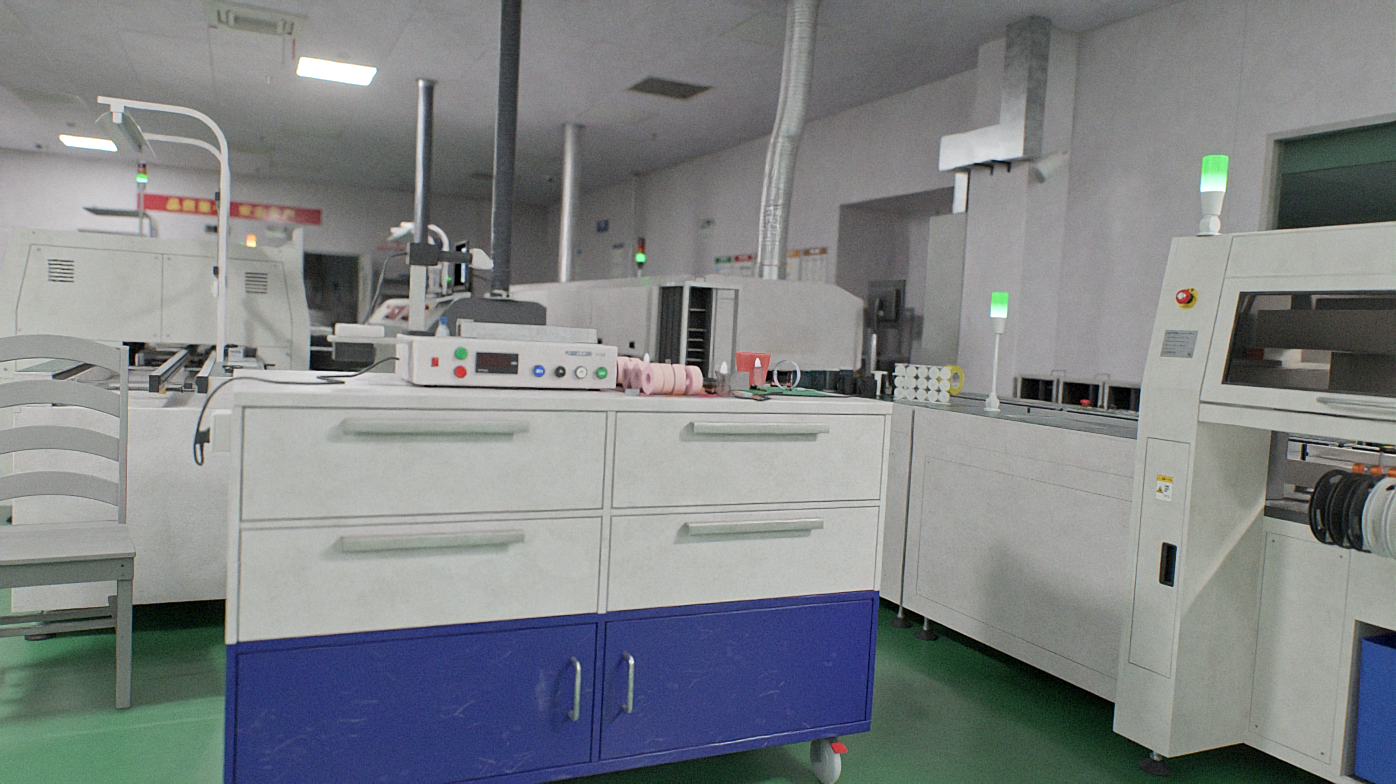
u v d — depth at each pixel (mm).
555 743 2115
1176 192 5593
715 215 11053
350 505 1893
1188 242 2617
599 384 2252
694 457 2205
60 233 4837
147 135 4781
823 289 6029
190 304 5107
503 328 2318
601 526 2127
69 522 2984
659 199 12554
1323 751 2487
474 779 2048
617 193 13972
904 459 3821
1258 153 5146
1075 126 6285
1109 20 5976
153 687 2893
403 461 1930
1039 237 6263
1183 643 2548
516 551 2044
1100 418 3695
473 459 1989
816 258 9079
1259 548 2650
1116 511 2895
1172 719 2553
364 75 8383
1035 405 4243
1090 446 2988
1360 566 2415
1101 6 5741
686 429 2191
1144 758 2716
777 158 5886
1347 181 5266
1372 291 2163
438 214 16395
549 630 2089
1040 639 3157
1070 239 6302
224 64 8258
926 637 3748
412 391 1981
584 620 2122
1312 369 2826
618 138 10608
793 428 2281
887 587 3902
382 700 1949
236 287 5194
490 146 11529
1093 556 2969
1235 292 2464
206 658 3152
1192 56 5518
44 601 3208
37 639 3229
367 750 1944
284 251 5280
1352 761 2469
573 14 6417
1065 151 5928
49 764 2385
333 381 2047
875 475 2424
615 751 2178
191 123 11077
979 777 2587
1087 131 6194
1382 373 2558
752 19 6323
